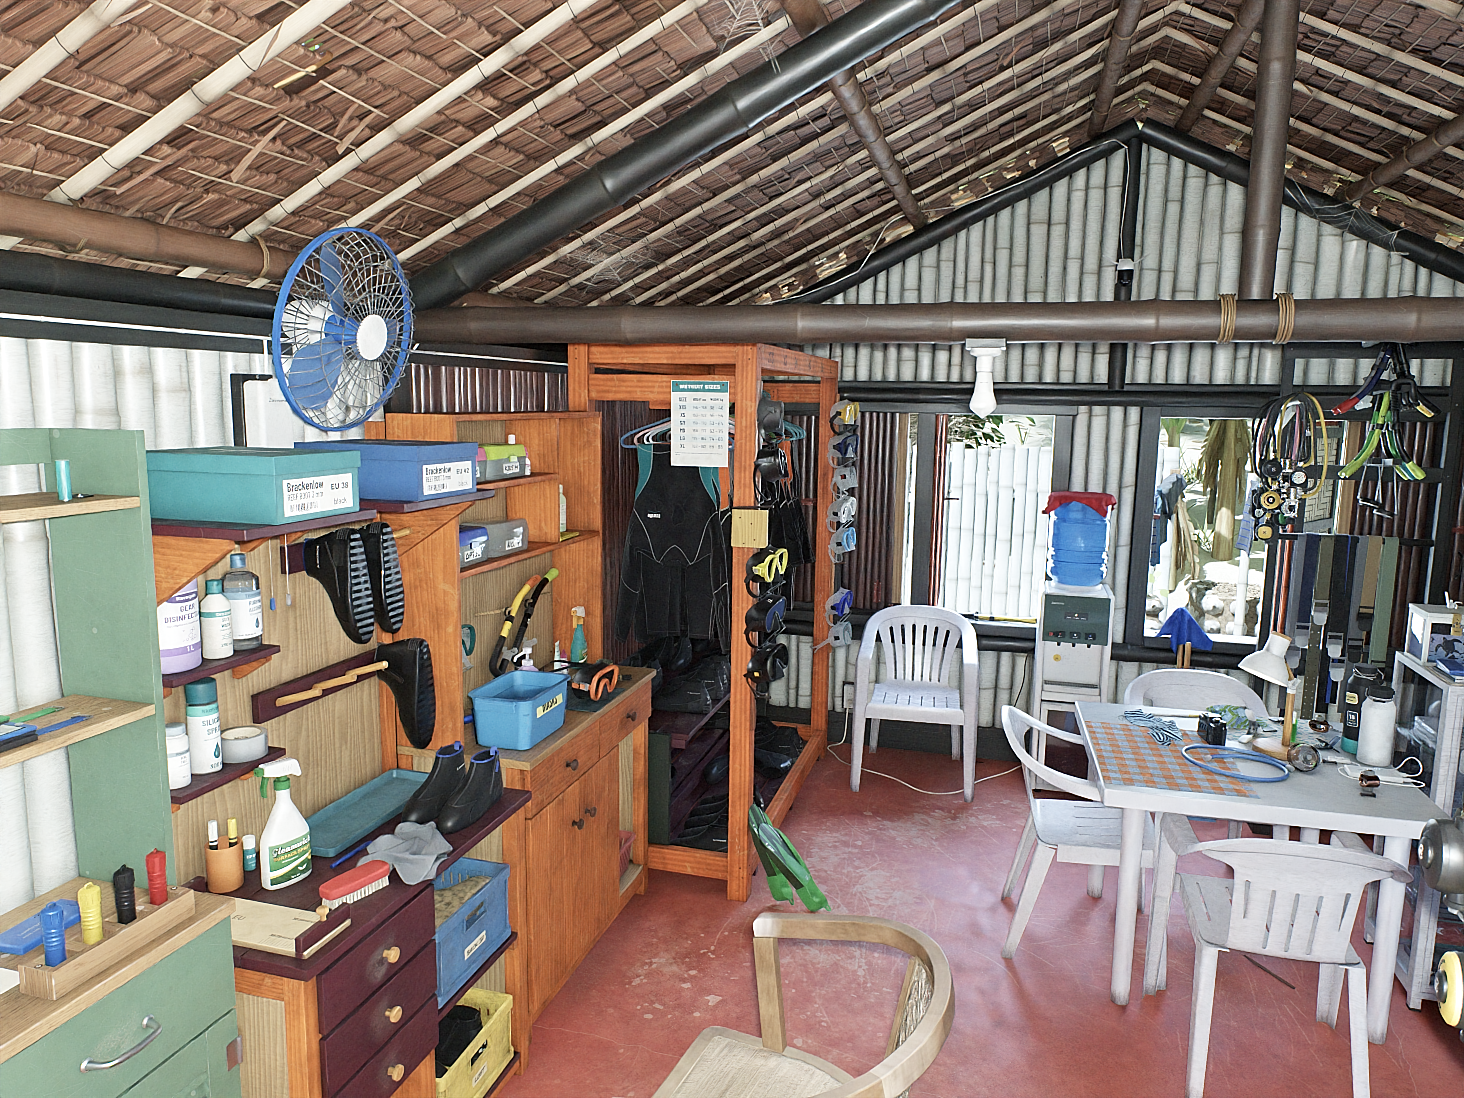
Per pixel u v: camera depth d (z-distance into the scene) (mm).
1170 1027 2935
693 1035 2866
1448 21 2849
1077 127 4654
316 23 1629
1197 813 2830
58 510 1508
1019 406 4829
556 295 3686
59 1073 1432
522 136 2383
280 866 2066
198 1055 1685
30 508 1466
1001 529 7076
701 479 3636
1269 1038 2891
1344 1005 3056
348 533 2256
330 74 1874
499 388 3238
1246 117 4234
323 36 1725
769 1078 1857
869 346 5027
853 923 1874
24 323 1666
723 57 2395
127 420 1898
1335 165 4230
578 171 2731
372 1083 1996
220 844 2100
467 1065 2410
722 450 3429
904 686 5002
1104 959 3290
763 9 2294
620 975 3158
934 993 1568
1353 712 3197
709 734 4872
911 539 7266
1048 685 4599
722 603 3636
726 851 3741
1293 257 4464
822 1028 2907
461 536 2712
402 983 2079
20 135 1632
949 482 7206
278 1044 1844
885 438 5156
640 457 3691
